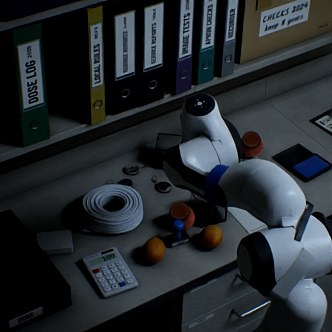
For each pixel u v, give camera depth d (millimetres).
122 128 2674
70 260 2370
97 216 2420
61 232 2419
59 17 2109
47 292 2275
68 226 2471
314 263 1676
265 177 1740
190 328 2472
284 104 2946
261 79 2896
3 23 1873
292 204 1699
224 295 2476
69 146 2601
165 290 2295
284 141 2792
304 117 2893
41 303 2175
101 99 2137
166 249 2410
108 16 2035
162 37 2140
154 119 2716
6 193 2542
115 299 2267
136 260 2376
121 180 2610
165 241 2434
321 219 1720
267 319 1748
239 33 2340
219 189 1828
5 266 2342
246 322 2626
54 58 2223
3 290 2277
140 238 2441
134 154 2723
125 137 2688
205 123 1985
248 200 1753
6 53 1973
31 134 2082
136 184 2615
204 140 1991
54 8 1925
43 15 1919
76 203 2545
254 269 1653
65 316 2220
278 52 2442
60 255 2383
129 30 2072
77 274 2331
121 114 2217
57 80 2255
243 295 2534
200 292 2399
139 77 2180
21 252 2383
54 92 2269
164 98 2272
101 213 2430
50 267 2289
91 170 2660
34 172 2558
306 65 2985
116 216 2422
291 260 1659
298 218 1711
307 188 2620
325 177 2661
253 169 1780
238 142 1998
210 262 2377
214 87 2813
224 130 1993
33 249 2362
